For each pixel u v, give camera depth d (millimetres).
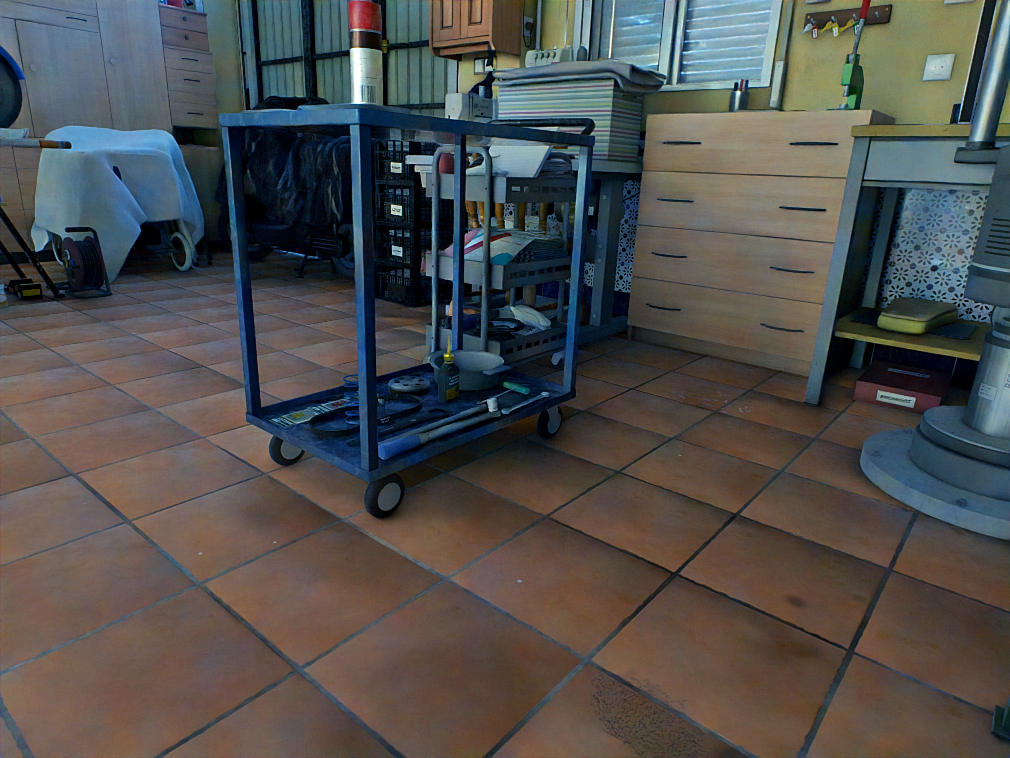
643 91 2555
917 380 2249
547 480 1571
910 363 2560
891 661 1021
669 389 2277
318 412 1594
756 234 2458
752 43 2771
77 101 4266
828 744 866
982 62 2134
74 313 3006
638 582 1193
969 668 1013
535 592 1153
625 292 3310
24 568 1162
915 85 2373
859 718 910
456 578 1183
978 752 863
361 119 1064
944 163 1804
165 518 1340
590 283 3436
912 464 1631
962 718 917
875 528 1413
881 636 1077
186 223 4106
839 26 2474
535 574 1204
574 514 1420
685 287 2685
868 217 2434
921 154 1833
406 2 3931
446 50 3347
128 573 1160
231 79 5087
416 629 1049
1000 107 1523
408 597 1126
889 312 2146
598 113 2561
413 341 2763
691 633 1065
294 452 1585
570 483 1561
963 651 1050
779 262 2426
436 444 1443
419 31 3917
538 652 1010
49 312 3005
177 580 1146
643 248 2770
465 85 3530
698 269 2633
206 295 3518
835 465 1720
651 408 2084
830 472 1677
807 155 2289
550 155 2307
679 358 2669
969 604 1169
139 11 4422
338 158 3611
